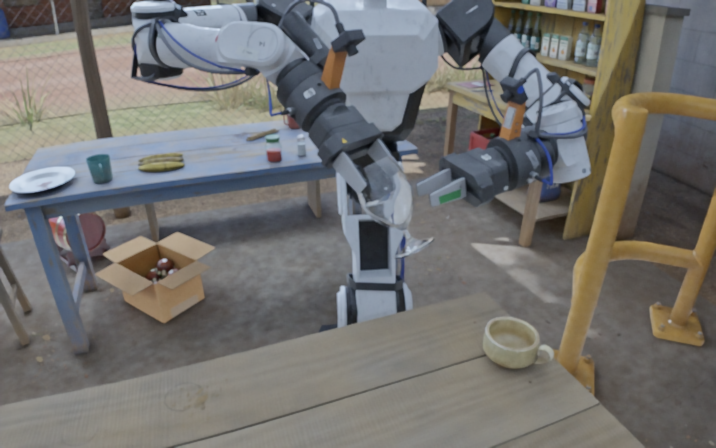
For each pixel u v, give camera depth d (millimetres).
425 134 4769
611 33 2332
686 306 2043
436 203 726
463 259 2678
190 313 2258
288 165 1921
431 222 3076
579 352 1792
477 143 3274
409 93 1072
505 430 734
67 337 2095
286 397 795
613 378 1881
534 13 3110
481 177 703
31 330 2126
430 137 4672
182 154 1999
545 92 1027
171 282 2098
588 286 1652
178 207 3284
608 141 2645
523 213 2811
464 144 4482
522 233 2787
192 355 2011
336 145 684
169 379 830
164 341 2087
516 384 818
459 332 936
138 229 2995
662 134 3792
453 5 1032
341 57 694
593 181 2739
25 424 726
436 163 4044
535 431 732
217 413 766
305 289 2424
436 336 925
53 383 1845
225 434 729
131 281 2105
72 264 2555
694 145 3528
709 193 3475
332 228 3005
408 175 3806
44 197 1651
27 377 1864
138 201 1838
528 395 796
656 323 2125
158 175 1822
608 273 2552
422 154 4246
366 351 889
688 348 2012
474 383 820
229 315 2244
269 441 719
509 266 2615
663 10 2242
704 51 3290
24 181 1748
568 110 755
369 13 984
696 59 3363
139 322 2199
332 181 3698
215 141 2186
